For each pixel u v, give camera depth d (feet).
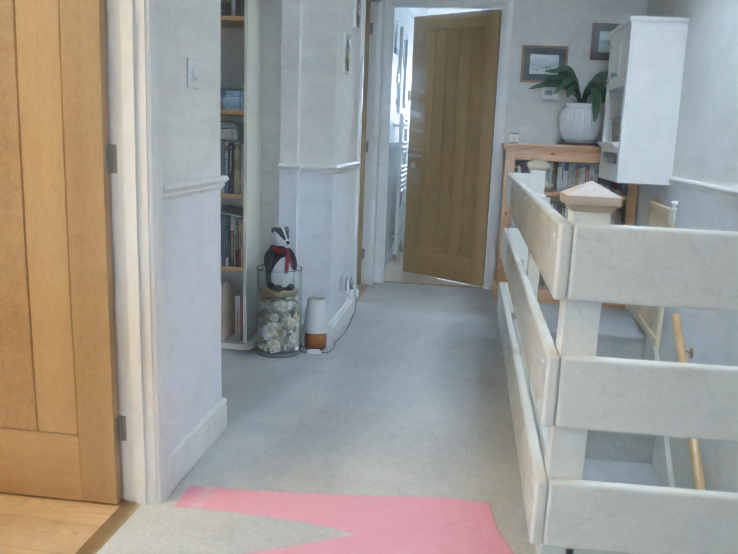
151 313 6.451
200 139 7.357
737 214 9.630
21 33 5.930
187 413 7.483
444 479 7.558
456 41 16.970
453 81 17.173
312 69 11.366
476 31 16.571
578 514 5.975
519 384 8.327
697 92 11.686
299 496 7.059
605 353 13.865
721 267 5.431
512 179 11.981
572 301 5.746
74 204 6.178
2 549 5.947
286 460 7.854
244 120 11.042
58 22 5.881
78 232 6.225
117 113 6.113
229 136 11.181
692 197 11.650
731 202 9.880
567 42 15.915
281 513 6.726
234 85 11.729
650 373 5.663
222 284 11.524
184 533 6.337
